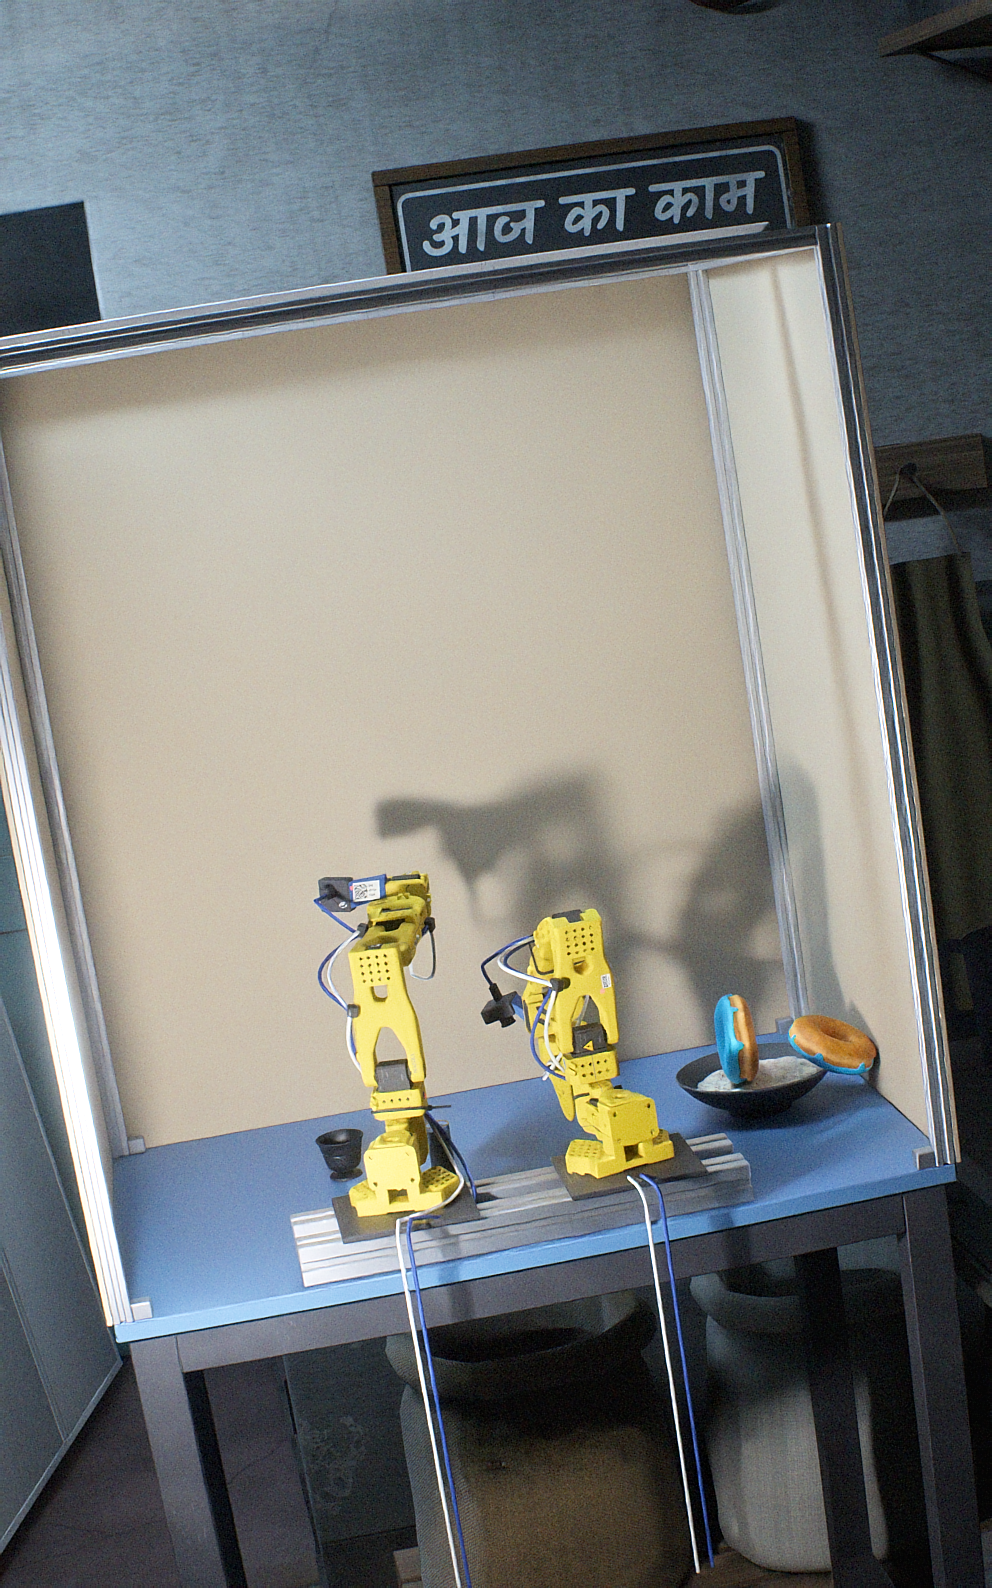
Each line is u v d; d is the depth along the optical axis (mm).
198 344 2977
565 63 3538
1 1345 4315
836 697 2804
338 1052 3140
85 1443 4594
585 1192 2583
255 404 3016
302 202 3509
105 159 3459
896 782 2564
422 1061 2661
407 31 3498
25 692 2999
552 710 3117
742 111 3586
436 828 3117
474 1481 3377
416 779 3105
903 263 3653
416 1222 2569
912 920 2586
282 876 3099
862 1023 2934
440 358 3038
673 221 3581
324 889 2840
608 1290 2608
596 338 3060
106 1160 2957
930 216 3650
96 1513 4283
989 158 3651
